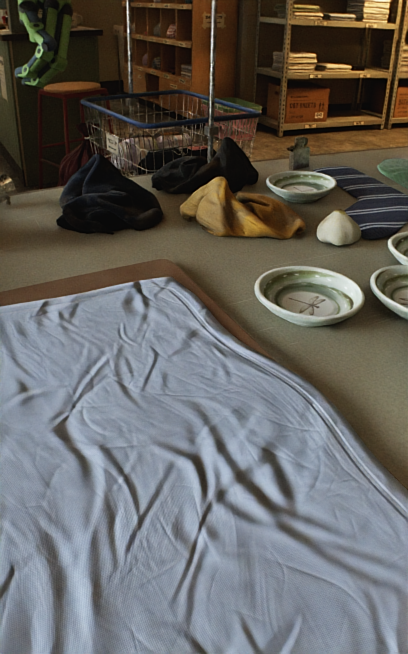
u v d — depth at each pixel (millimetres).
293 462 332
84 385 390
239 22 4527
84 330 449
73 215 641
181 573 267
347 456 336
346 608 252
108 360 415
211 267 571
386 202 746
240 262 582
